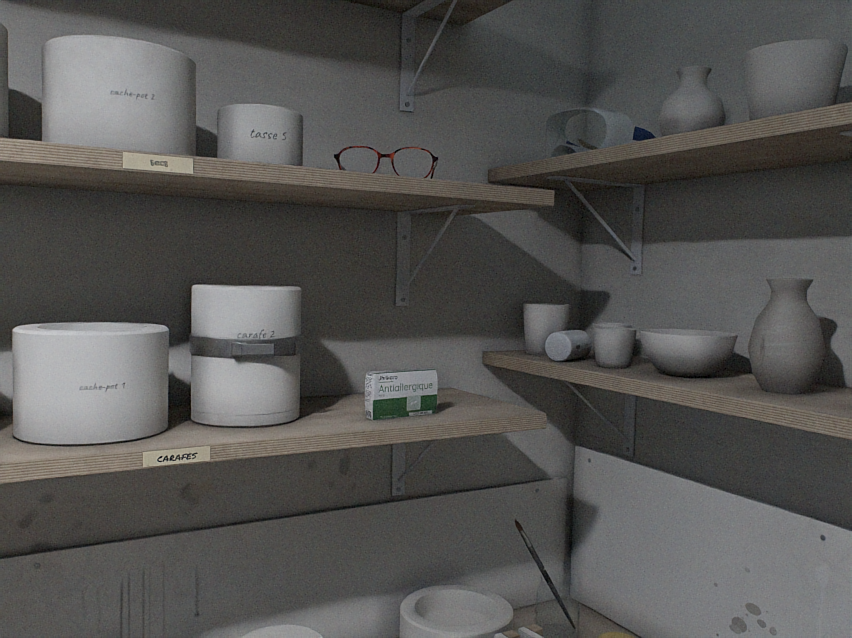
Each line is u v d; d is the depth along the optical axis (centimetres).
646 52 127.4
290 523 115.1
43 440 80.6
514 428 104.5
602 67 136.6
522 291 135.4
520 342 135.9
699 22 117.9
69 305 99.3
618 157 102.5
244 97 108.9
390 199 101.3
